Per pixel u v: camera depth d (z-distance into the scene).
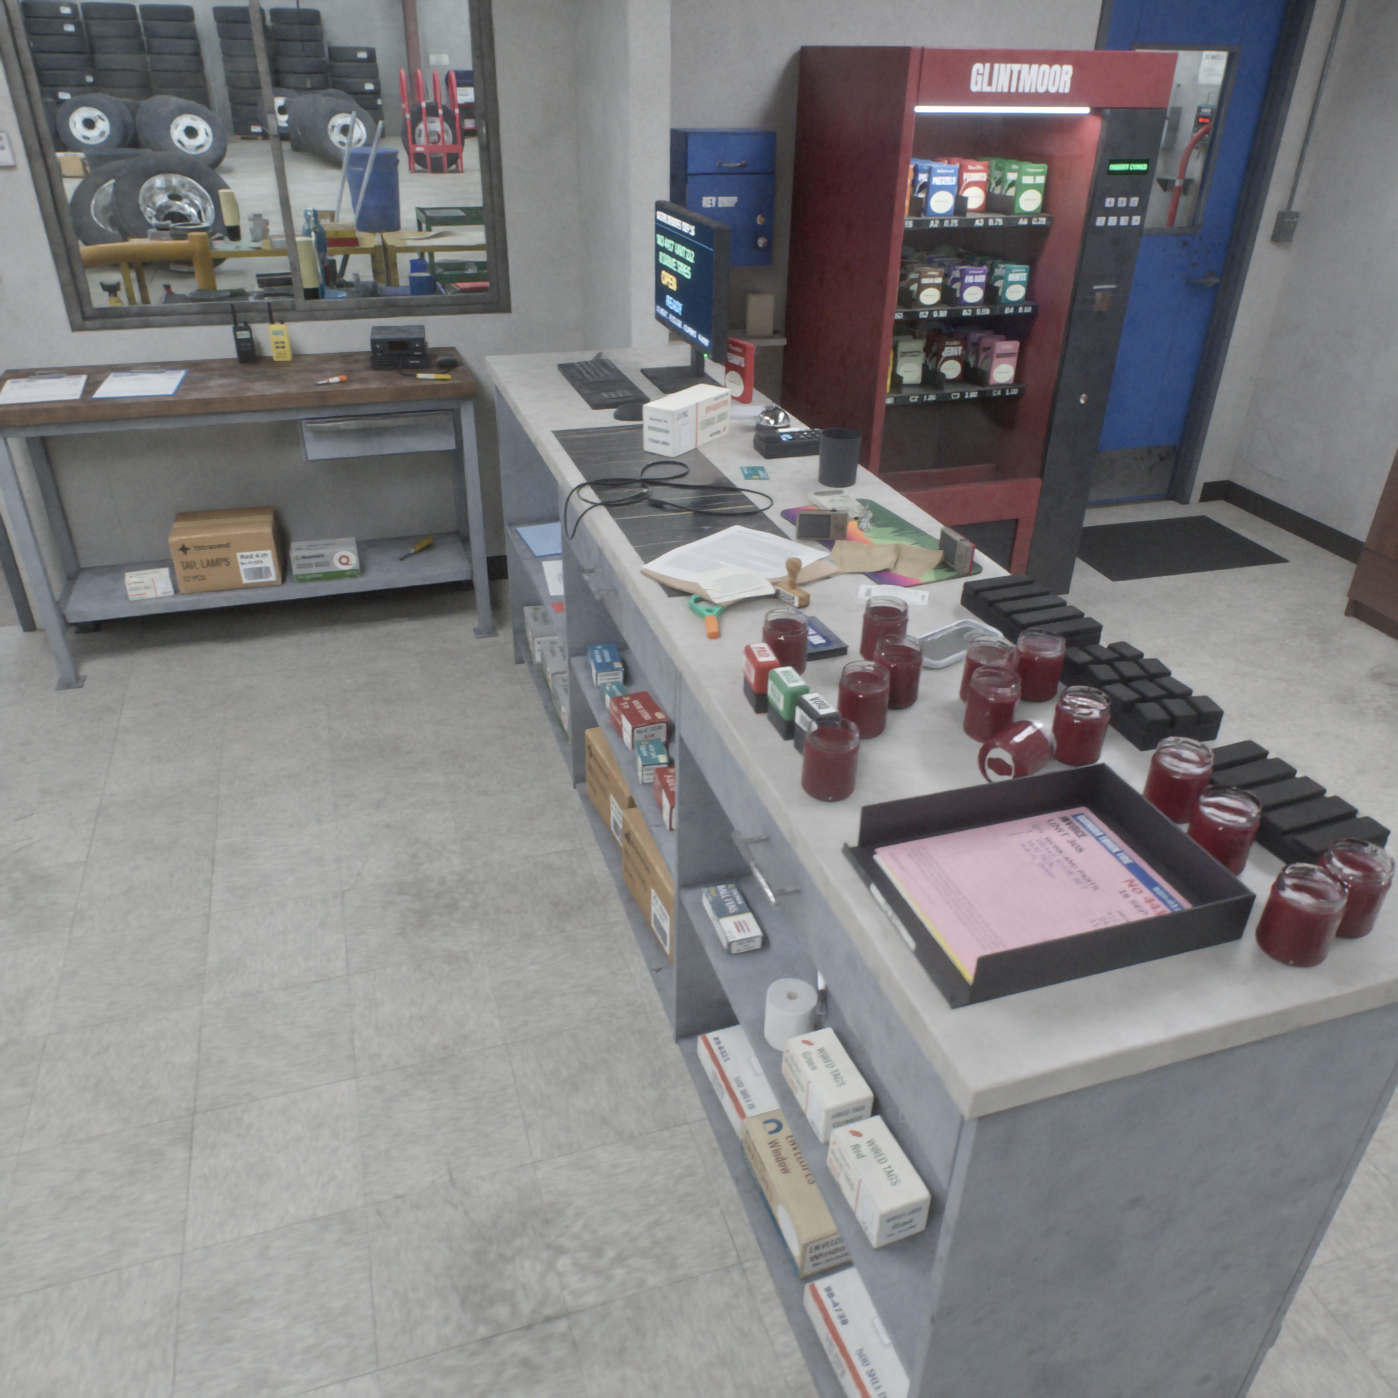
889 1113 1.596
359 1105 2.200
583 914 2.698
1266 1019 1.076
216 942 2.590
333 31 24.222
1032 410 3.950
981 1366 1.272
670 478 2.367
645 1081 2.264
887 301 3.443
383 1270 1.905
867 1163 1.442
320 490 4.007
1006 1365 1.290
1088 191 3.508
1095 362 3.782
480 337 3.920
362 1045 2.332
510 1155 2.107
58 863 2.827
